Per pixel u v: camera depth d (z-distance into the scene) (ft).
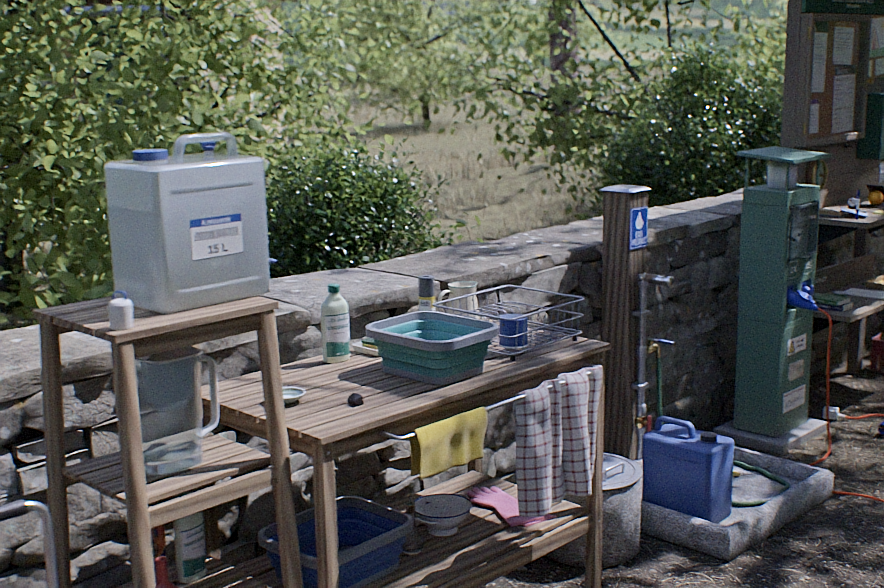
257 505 10.431
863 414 16.574
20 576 8.855
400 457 11.757
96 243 16.403
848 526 12.723
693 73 21.984
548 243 13.856
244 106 25.446
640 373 13.722
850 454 14.962
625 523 11.789
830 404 17.024
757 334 15.171
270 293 11.160
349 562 9.090
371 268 12.607
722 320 16.118
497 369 9.756
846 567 11.738
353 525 10.081
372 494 11.538
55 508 8.209
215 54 21.400
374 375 9.644
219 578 8.830
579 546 11.755
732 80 21.852
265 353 8.049
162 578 8.138
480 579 9.742
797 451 15.111
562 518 10.641
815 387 17.849
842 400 17.244
